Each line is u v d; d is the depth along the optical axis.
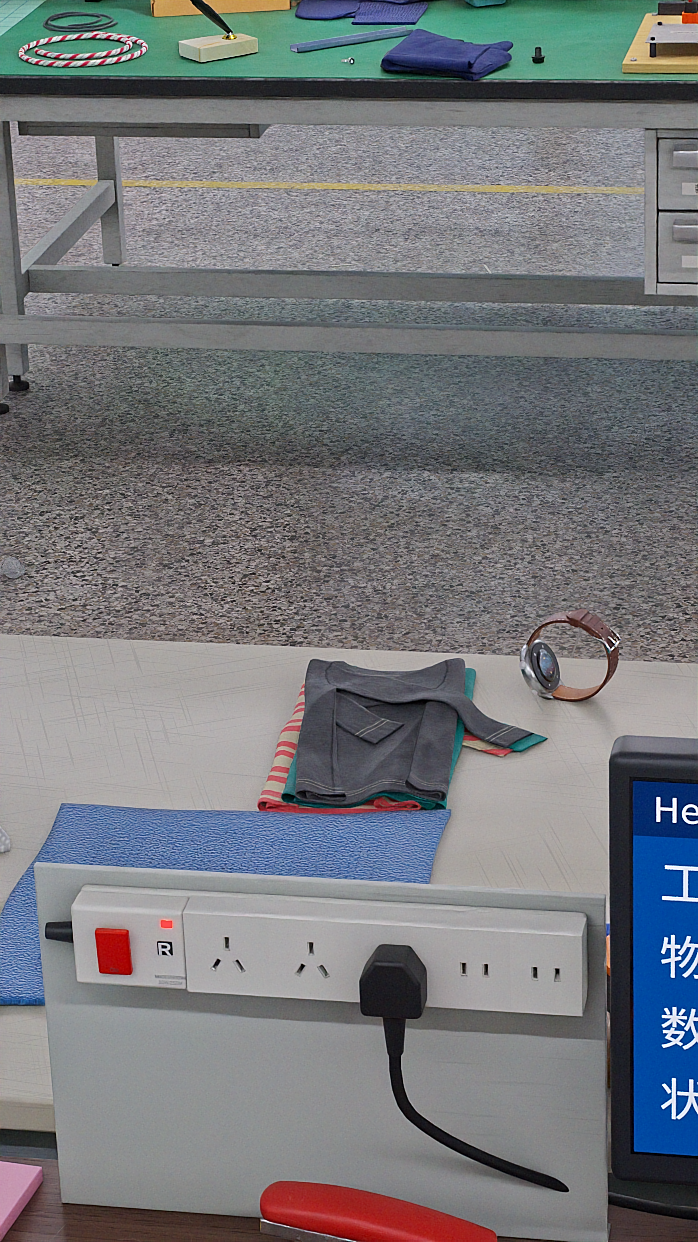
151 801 2.465
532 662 2.601
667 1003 1.750
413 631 4.694
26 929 2.269
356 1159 1.916
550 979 1.807
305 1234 1.864
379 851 2.363
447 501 5.188
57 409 5.687
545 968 1.805
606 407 5.589
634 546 4.975
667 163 4.618
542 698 2.617
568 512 5.122
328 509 5.174
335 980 1.834
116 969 1.853
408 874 2.325
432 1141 1.901
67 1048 1.924
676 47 4.630
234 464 5.388
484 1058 1.871
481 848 2.371
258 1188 1.937
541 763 2.502
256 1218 1.946
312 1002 1.878
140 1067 1.919
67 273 5.776
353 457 5.398
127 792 2.481
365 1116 1.903
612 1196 1.906
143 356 5.951
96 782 2.500
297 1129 1.915
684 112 4.562
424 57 4.571
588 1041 1.854
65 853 2.377
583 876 2.323
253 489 5.272
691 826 1.705
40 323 5.499
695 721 2.564
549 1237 1.912
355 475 5.317
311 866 2.346
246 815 2.425
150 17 5.023
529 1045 1.862
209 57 4.715
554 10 4.963
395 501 5.196
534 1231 1.912
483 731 2.542
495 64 4.592
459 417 5.568
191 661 2.713
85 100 4.724
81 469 5.392
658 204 4.646
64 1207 1.965
